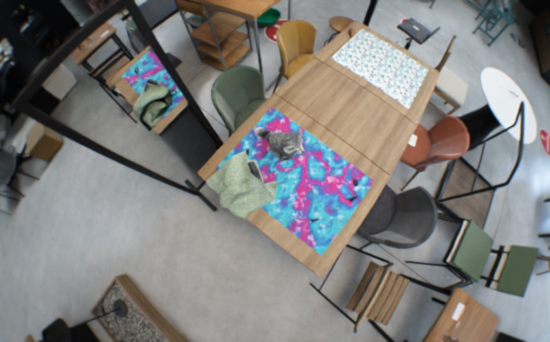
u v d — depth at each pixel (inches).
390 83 53.25
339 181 44.12
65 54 14.80
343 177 44.41
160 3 68.62
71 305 54.03
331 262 38.71
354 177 44.42
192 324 57.15
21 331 43.38
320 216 41.73
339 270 64.51
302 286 62.82
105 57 19.80
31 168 74.19
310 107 50.06
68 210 68.16
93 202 70.07
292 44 64.82
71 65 16.38
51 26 95.71
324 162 45.48
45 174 73.36
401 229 45.97
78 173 74.12
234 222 69.66
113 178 73.83
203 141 53.34
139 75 26.15
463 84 70.38
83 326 49.66
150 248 65.49
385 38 59.96
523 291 28.28
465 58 101.02
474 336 30.93
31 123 84.39
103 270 61.15
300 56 70.41
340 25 75.72
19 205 66.66
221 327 57.38
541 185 73.18
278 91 51.55
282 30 58.17
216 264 64.77
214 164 45.17
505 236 65.57
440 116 84.96
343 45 57.78
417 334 55.09
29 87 12.78
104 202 70.33
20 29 69.52
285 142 38.92
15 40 76.44
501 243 64.66
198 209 70.84
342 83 52.74
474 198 65.55
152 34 23.25
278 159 45.62
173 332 53.93
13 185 70.19
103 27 17.12
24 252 58.69
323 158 45.78
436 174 75.60
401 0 118.83
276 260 65.69
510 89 56.43
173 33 102.29
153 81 29.11
